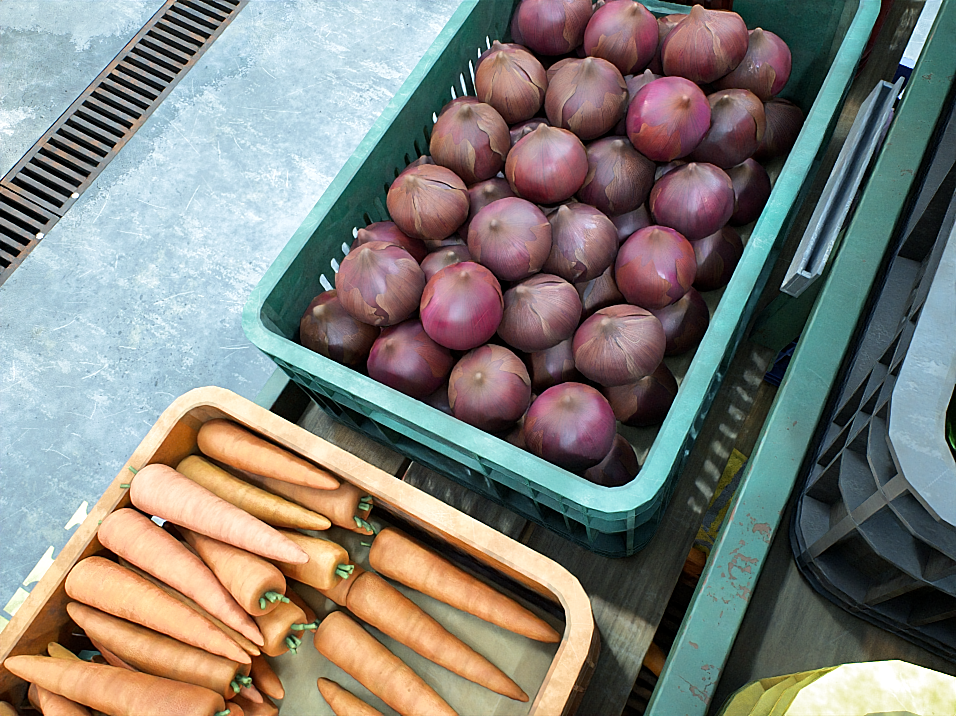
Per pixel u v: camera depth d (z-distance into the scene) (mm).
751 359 646
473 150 597
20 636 483
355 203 630
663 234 554
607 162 602
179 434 543
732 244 638
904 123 428
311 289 621
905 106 434
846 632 355
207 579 481
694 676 320
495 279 549
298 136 1434
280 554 467
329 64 1499
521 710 481
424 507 467
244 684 469
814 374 371
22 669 459
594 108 597
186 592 479
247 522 483
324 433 698
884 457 247
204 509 491
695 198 576
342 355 591
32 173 1452
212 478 533
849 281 390
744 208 663
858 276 390
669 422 460
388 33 1529
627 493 445
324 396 623
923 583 264
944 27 455
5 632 486
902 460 226
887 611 322
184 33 1526
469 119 592
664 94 568
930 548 265
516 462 469
